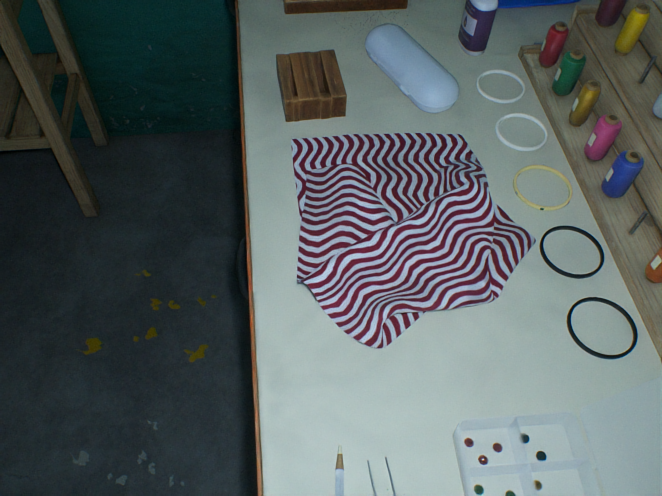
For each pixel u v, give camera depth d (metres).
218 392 1.331
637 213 0.656
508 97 0.778
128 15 1.469
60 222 1.588
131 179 1.681
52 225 1.582
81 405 1.305
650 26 0.717
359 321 0.571
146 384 1.337
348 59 0.814
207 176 1.695
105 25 1.483
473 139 0.732
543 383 0.552
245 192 0.674
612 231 0.641
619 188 0.647
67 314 1.432
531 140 0.734
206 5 1.471
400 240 0.592
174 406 1.309
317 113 0.737
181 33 1.525
